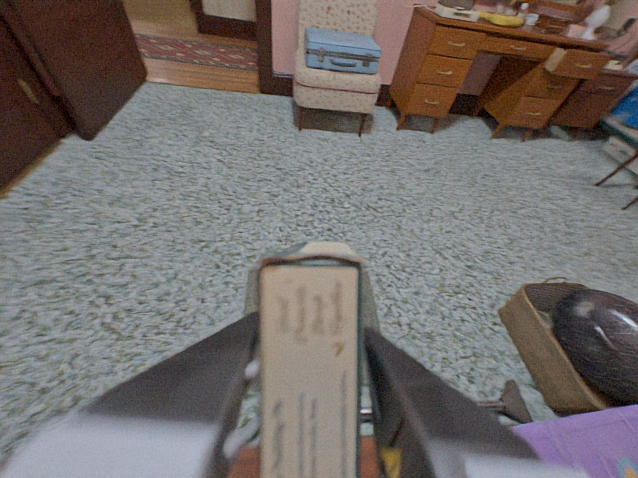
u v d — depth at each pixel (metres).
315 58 1.571
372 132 2.098
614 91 2.052
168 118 1.848
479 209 1.629
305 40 1.625
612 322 0.918
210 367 0.065
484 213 1.600
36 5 1.194
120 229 1.181
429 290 1.188
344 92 1.698
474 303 1.167
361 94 1.714
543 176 1.985
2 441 0.695
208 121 1.891
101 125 1.627
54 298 0.951
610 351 0.897
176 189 1.393
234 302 1.024
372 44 1.611
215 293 1.048
